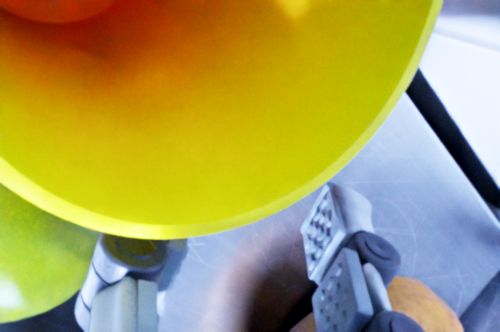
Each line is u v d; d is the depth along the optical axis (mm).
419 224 316
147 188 98
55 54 156
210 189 101
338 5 115
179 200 96
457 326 273
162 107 130
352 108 104
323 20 118
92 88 138
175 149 113
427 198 311
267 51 128
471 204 331
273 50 127
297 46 122
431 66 286
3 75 111
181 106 130
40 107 111
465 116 309
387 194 295
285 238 274
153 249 104
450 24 235
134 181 99
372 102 102
